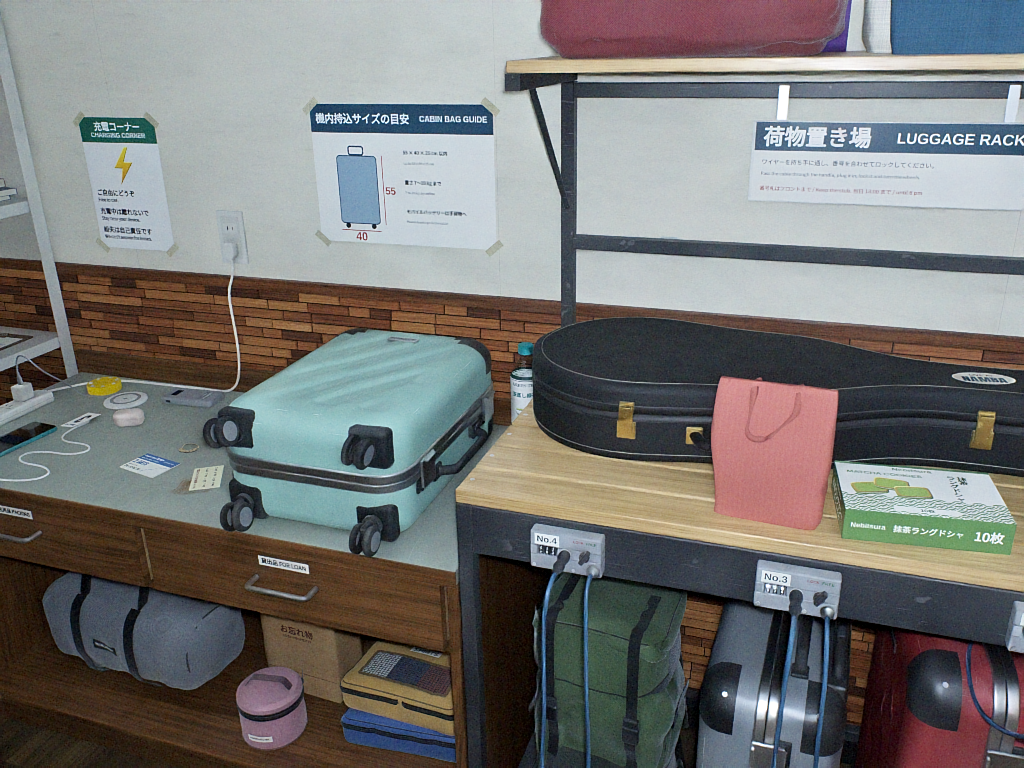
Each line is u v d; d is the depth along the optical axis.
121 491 1.649
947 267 1.467
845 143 1.448
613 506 1.231
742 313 1.663
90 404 2.050
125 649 1.926
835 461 1.247
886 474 1.208
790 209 1.568
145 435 1.882
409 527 1.507
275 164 1.883
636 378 1.336
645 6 1.231
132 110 1.954
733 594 1.192
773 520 1.175
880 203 1.463
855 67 1.152
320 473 1.429
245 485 1.499
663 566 1.213
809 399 1.118
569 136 1.598
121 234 2.067
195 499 1.615
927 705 1.243
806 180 1.488
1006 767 1.222
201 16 1.817
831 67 1.161
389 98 1.744
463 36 1.652
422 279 1.864
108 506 1.597
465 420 1.636
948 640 1.300
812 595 1.128
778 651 1.446
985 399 1.258
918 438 1.302
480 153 1.706
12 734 2.061
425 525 1.512
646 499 1.248
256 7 1.769
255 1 1.766
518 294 1.802
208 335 2.101
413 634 1.473
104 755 1.994
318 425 1.411
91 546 1.666
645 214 1.658
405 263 1.864
